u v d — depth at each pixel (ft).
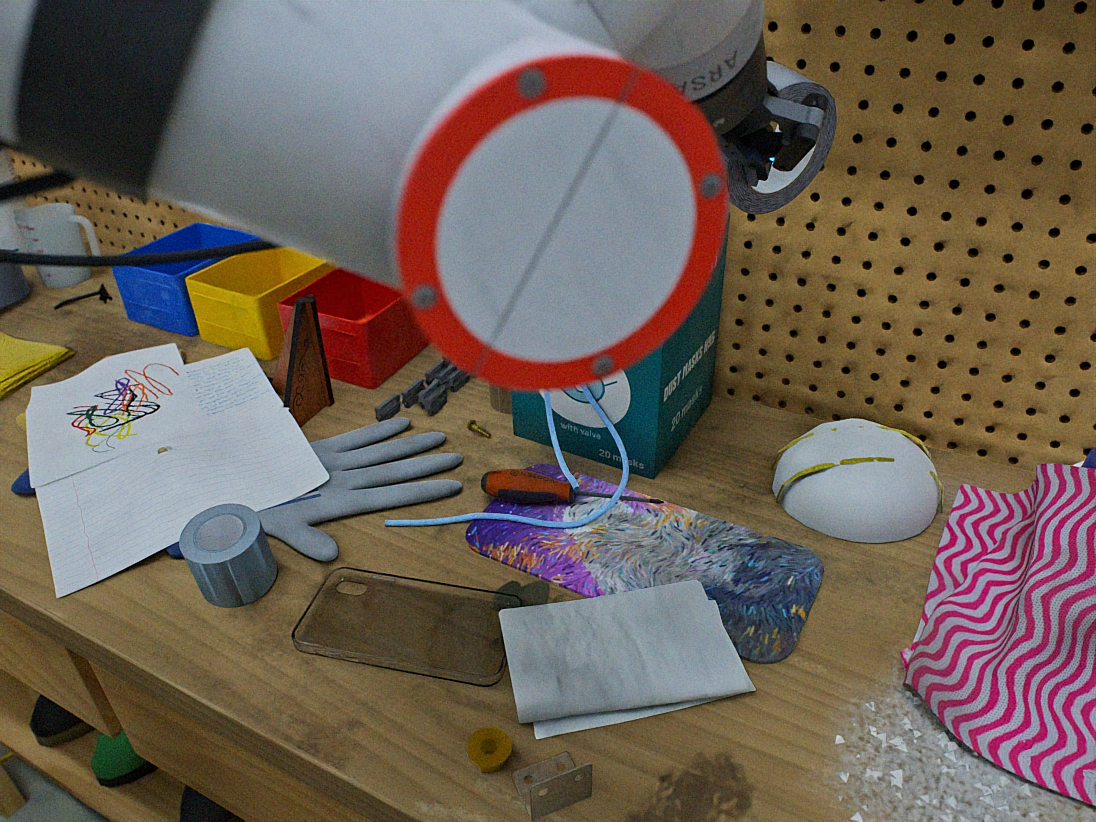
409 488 2.186
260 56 0.501
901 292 2.219
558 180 0.583
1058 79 1.809
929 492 2.032
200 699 1.690
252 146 0.531
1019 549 1.940
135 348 2.962
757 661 1.732
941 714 1.575
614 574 1.952
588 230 0.611
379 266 0.639
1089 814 1.435
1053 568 1.689
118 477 2.202
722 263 2.290
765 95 1.378
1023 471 2.261
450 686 1.705
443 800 1.493
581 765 1.423
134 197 0.629
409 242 0.571
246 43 0.496
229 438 2.348
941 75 1.993
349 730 1.620
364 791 1.519
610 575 1.950
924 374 2.304
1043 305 2.063
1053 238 1.976
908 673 1.645
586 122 0.567
